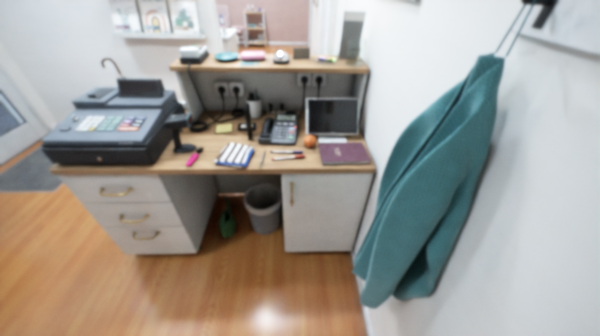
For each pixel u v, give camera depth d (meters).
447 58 0.578
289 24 5.604
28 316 1.216
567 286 0.326
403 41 0.808
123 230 1.272
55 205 1.784
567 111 0.325
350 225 1.305
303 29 5.680
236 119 1.343
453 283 0.559
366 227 1.226
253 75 1.303
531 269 0.375
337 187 1.112
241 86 1.302
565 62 0.327
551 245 0.346
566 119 0.326
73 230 1.618
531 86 0.374
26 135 2.317
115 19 1.974
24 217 1.693
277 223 1.613
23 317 1.212
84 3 1.947
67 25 2.042
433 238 0.552
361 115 1.309
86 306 1.257
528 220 0.380
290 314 1.248
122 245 1.361
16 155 2.237
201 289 1.337
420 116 0.536
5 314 1.221
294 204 1.180
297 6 5.382
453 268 0.559
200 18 2.038
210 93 1.361
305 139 1.123
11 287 1.324
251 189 1.565
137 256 1.482
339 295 1.327
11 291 1.307
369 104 1.171
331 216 1.249
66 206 1.779
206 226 1.666
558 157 0.336
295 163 1.045
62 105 2.498
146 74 2.322
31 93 2.358
